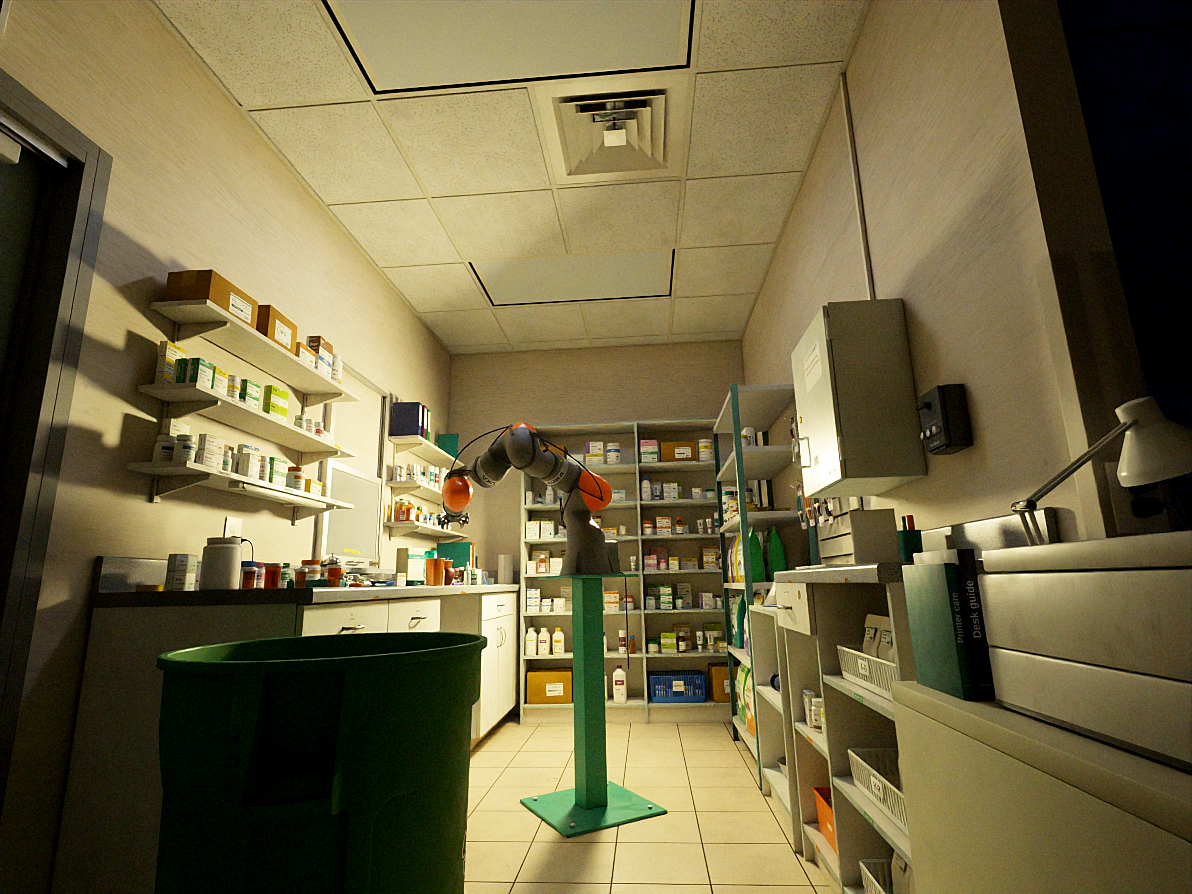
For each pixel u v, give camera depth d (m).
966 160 1.471
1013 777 0.685
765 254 3.517
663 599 4.133
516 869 1.963
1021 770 0.669
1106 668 0.613
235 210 2.342
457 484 2.596
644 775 2.888
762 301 3.919
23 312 1.587
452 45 2.126
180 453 1.793
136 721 1.587
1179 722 0.526
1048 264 1.195
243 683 0.978
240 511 2.301
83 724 1.596
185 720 1.010
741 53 2.172
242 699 0.968
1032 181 1.232
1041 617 0.706
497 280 3.767
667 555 4.375
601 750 2.509
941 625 0.912
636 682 4.274
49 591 1.554
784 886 1.813
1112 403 1.122
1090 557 0.624
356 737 1.010
